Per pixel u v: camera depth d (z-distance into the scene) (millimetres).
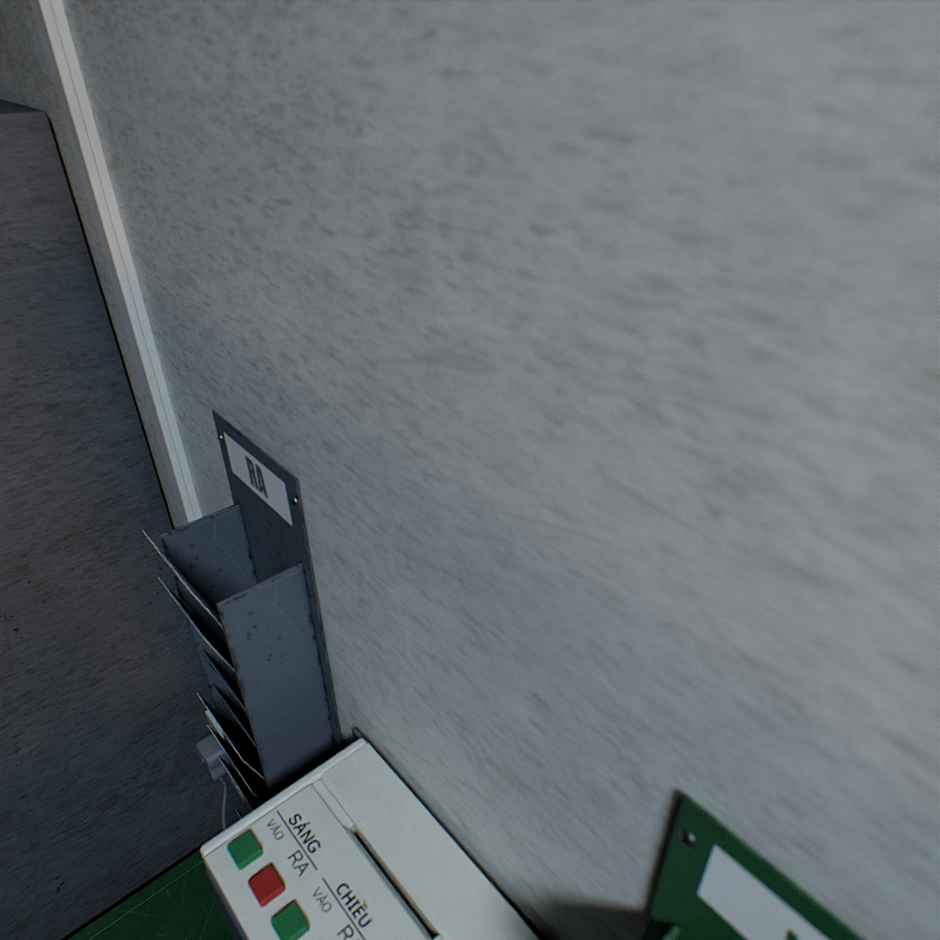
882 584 164
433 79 214
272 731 515
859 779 189
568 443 229
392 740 474
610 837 301
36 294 581
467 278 237
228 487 549
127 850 909
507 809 372
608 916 330
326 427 368
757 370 168
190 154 371
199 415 537
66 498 667
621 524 224
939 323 135
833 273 146
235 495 527
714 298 169
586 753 291
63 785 800
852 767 190
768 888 228
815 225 146
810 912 217
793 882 219
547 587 268
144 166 429
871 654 173
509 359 236
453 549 313
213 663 554
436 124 221
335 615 468
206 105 336
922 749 172
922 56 122
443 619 346
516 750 339
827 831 205
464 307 244
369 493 358
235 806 1016
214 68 317
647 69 161
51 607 702
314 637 503
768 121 145
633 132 170
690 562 207
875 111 130
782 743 206
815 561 175
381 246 268
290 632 485
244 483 498
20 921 840
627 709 258
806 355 157
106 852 886
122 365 651
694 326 177
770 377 166
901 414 146
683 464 196
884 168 132
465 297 241
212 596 545
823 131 138
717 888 248
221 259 392
